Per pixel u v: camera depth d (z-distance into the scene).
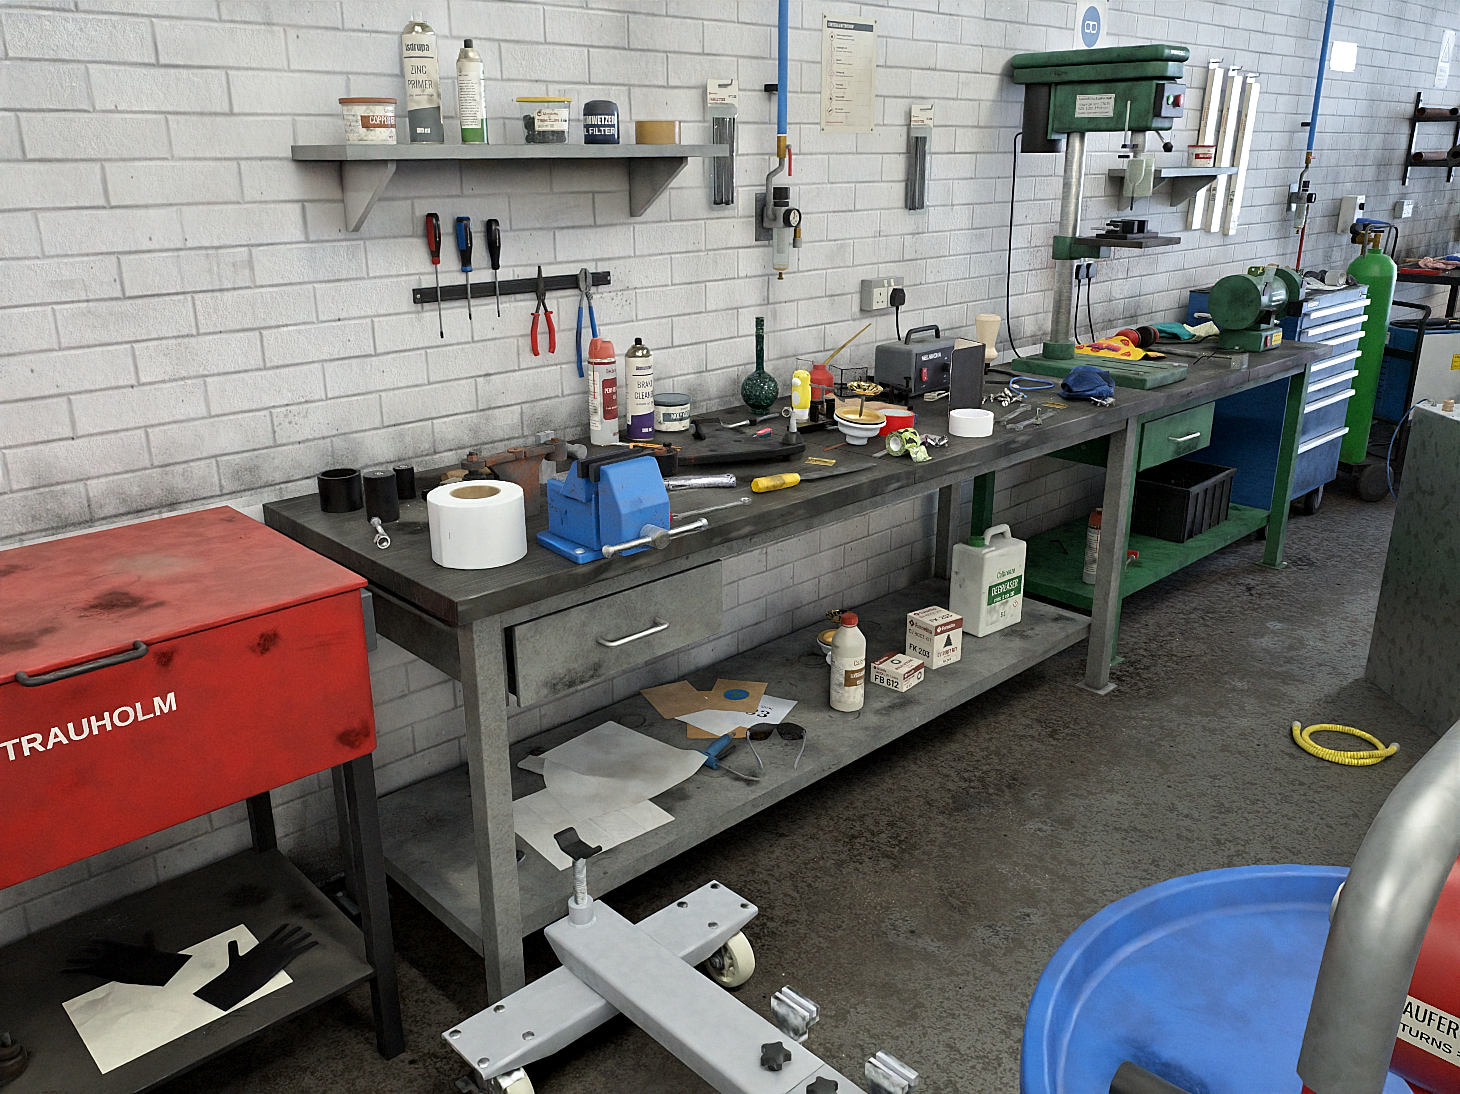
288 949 2.000
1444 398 5.219
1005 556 3.247
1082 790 2.872
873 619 3.405
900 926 2.373
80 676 1.514
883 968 2.252
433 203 2.333
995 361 3.849
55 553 1.885
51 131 1.851
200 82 1.986
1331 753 3.007
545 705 2.836
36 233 1.869
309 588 1.729
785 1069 1.740
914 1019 2.119
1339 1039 0.360
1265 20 4.625
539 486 2.108
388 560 1.888
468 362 2.471
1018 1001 2.163
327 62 2.125
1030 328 3.950
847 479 2.339
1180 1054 0.822
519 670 1.888
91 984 1.937
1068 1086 0.794
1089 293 4.059
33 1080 1.737
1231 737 3.127
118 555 1.875
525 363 2.571
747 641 3.302
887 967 2.254
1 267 1.846
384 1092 1.960
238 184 2.066
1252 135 4.774
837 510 2.365
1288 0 4.723
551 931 2.051
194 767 1.649
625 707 2.874
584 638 1.970
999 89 3.531
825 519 2.344
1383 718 3.227
